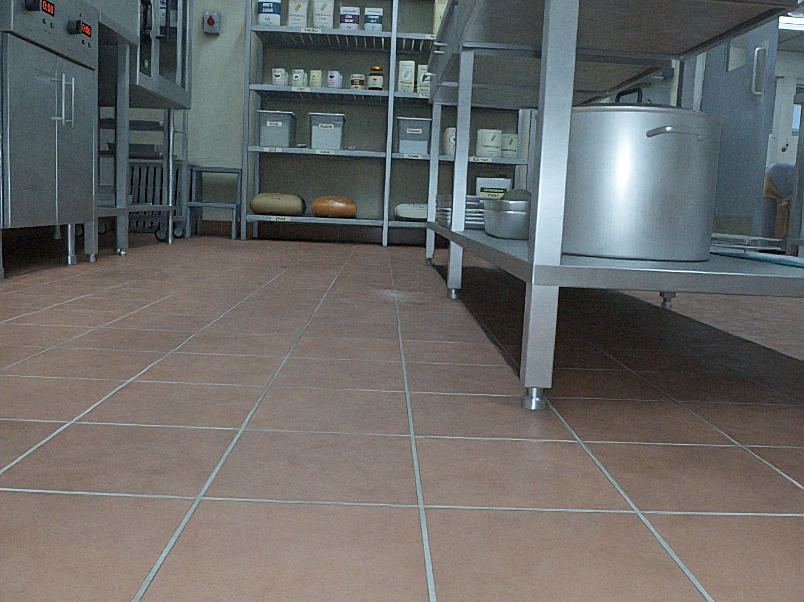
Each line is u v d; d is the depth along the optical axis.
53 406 0.890
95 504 0.617
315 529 0.594
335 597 0.492
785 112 12.534
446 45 2.315
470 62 2.043
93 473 0.685
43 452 0.732
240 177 4.613
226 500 0.642
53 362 1.115
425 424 0.896
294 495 0.661
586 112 1.141
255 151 4.410
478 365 1.246
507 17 1.710
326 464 0.743
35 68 2.125
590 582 0.527
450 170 4.914
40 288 1.929
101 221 4.328
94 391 0.967
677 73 4.872
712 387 1.161
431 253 3.275
